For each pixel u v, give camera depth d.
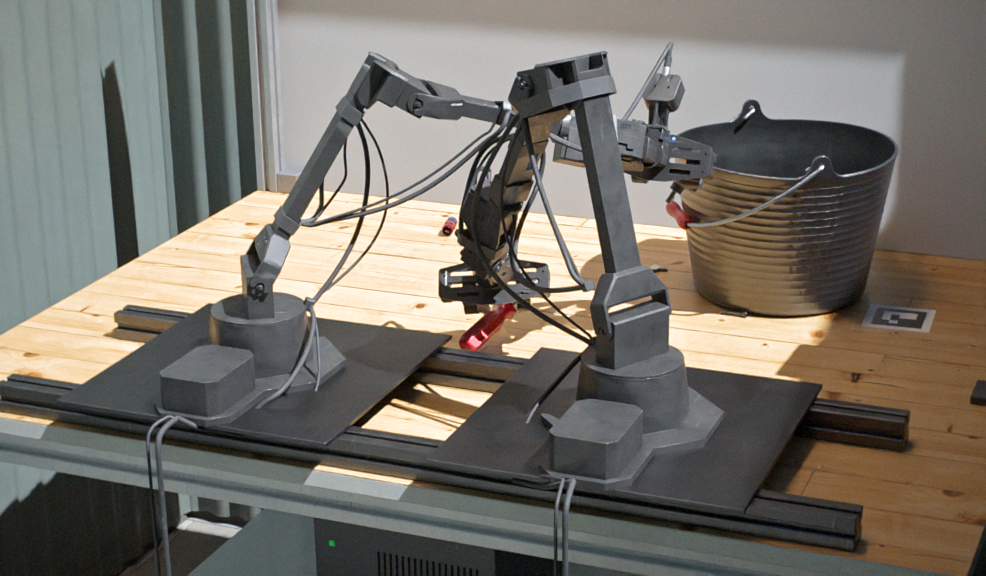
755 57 3.006
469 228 2.425
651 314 2.243
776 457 2.186
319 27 3.288
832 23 2.940
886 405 2.438
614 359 2.224
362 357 2.501
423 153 3.290
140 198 3.705
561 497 2.179
